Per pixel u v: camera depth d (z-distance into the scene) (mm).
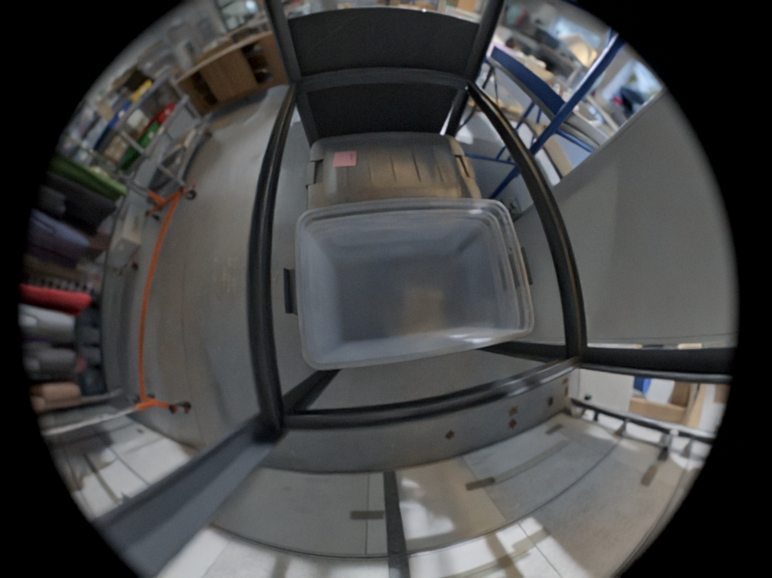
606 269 298
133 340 860
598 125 194
